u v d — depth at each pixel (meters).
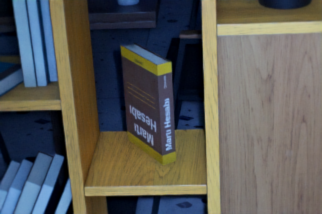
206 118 1.325
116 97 3.332
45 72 1.378
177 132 1.589
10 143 2.967
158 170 1.443
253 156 1.356
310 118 1.319
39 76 1.381
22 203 1.517
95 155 1.512
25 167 1.590
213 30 1.256
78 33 1.385
